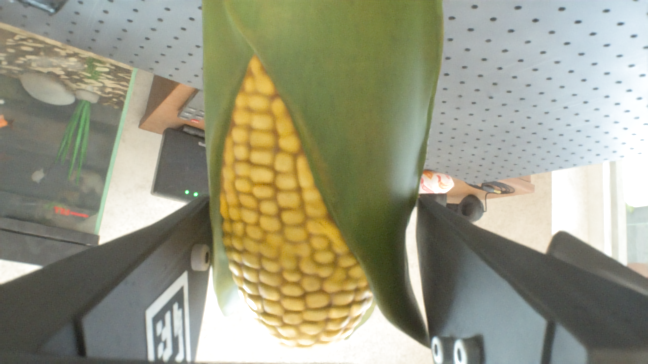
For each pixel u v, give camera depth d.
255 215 0.106
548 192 1.452
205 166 1.055
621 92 0.504
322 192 0.100
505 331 0.075
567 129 0.619
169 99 0.902
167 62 0.574
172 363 0.051
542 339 0.063
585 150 0.681
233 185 0.108
